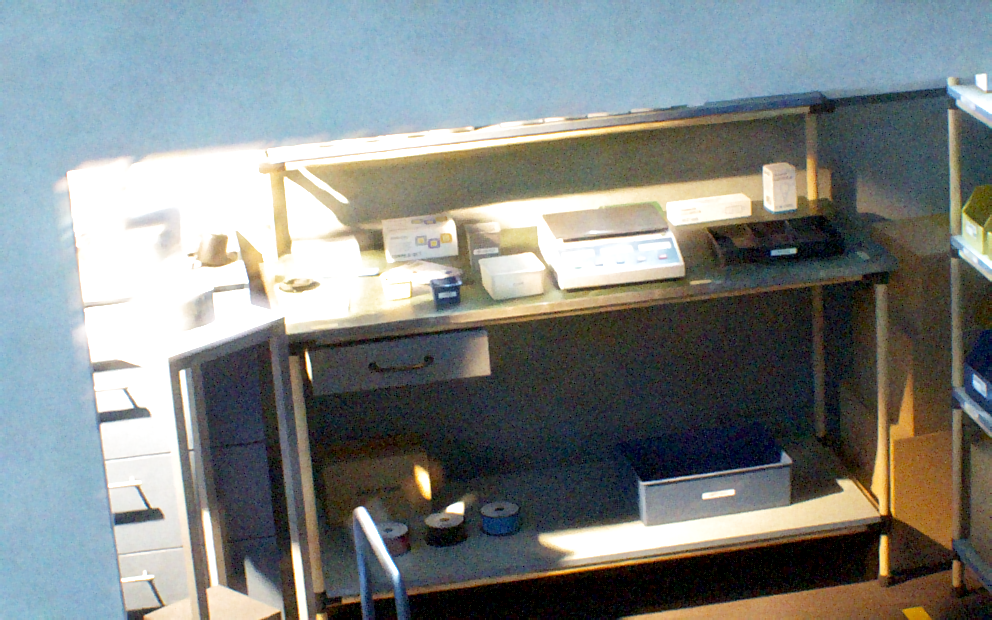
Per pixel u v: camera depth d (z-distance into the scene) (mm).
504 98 1678
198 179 6124
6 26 1604
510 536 6082
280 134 1658
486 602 6194
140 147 1644
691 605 6094
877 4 1704
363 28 1647
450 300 5734
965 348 6052
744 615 6018
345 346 5674
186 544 5340
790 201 6248
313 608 5621
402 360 5704
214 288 5700
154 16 1620
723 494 6088
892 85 6368
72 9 1608
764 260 5878
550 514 6195
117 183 5190
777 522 6048
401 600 4136
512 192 6276
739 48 1696
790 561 6297
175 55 1630
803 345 6542
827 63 1711
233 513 5852
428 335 5708
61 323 1671
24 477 1699
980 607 5953
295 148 5966
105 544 1724
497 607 6162
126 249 5649
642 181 6328
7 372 1674
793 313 6510
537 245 6130
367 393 6370
